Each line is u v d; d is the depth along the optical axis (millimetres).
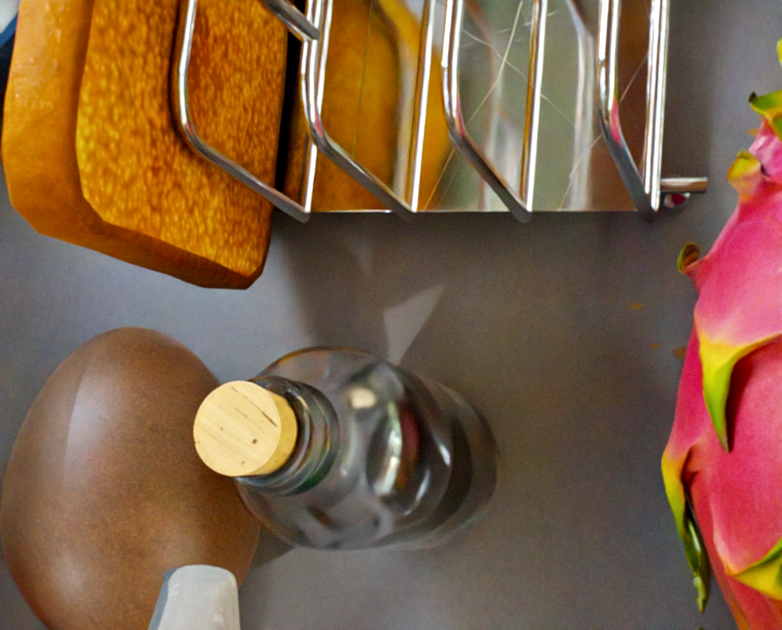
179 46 222
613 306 262
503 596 258
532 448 262
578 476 257
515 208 249
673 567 246
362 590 270
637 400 256
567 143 259
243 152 261
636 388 256
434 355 275
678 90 266
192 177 236
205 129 241
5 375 319
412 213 267
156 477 237
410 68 277
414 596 265
